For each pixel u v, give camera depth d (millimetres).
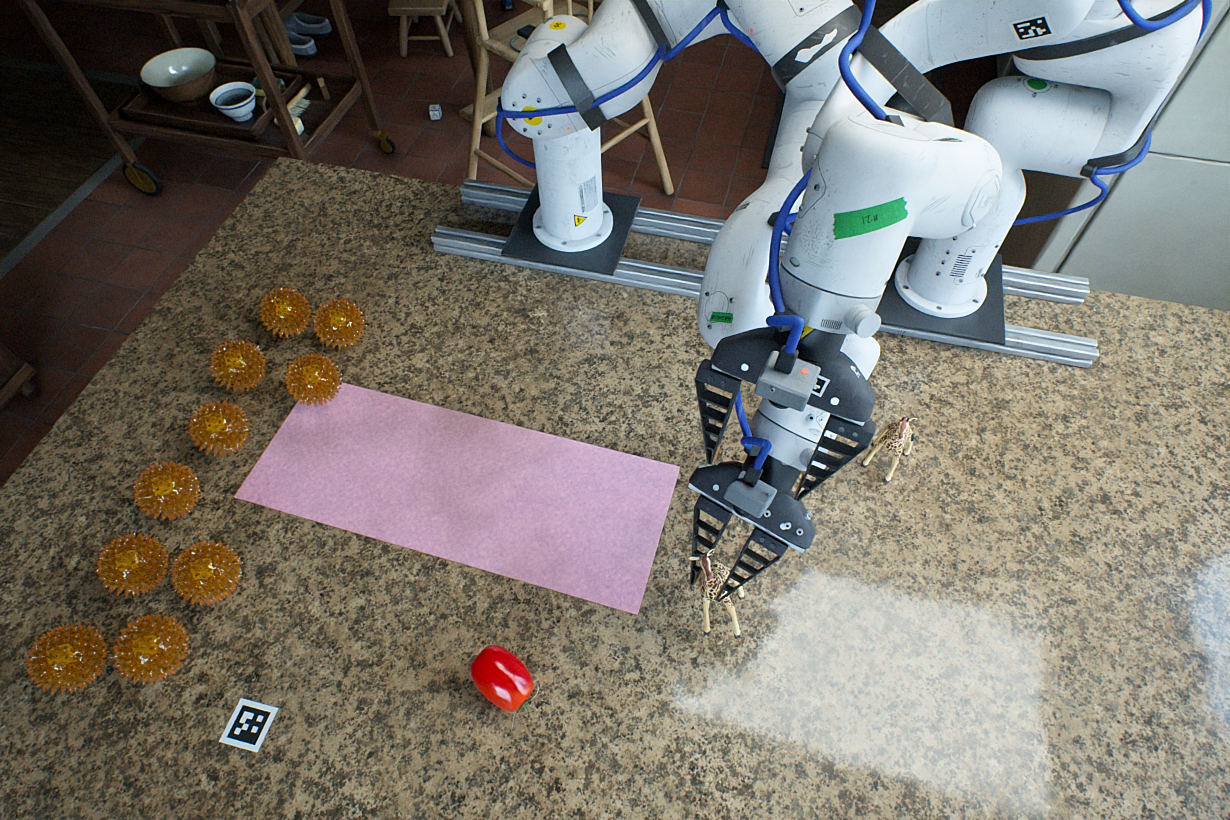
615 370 1038
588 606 841
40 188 2575
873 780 733
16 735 773
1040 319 1077
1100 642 807
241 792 738
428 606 845
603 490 925
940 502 909
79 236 2426
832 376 545
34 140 2739
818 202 485
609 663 804
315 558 882
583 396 1013
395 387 1028
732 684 789
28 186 2583
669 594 848
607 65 805
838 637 816
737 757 748
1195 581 845
